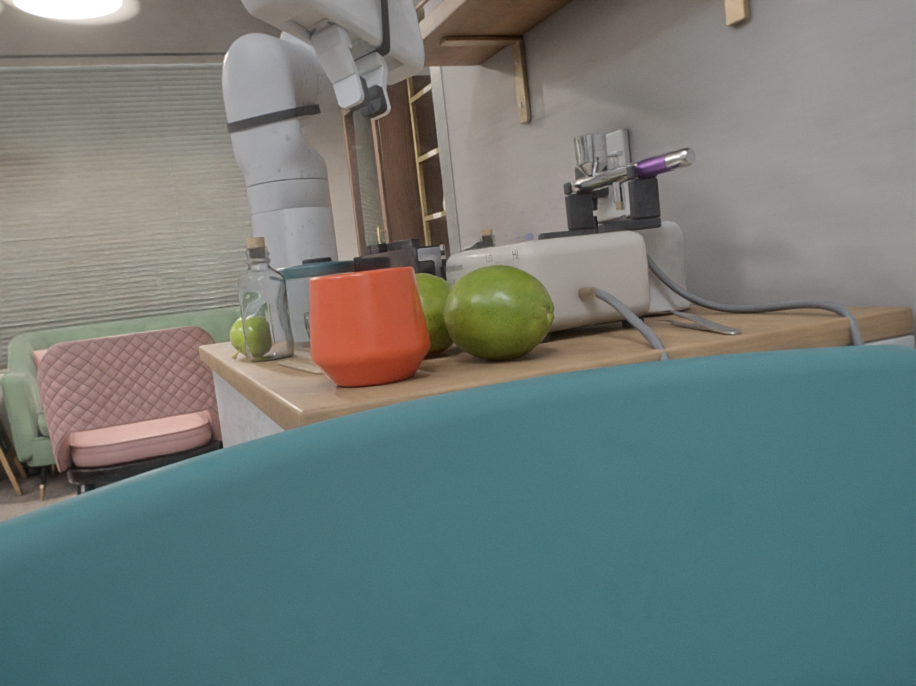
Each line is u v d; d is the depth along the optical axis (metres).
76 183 4.426
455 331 0.465
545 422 0.282
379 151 3.564
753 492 0.300
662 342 0.472
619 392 0.292
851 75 0.535
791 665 0.299
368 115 0.557
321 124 4.843
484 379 0.405
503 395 0.279
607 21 0.778
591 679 0.281
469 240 1.166
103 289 4.509
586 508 0.285
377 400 0.384
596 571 0.285
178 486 0.213
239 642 0.218
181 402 2.405
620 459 0.291
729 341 0.457
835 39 0.542
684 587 0.294
